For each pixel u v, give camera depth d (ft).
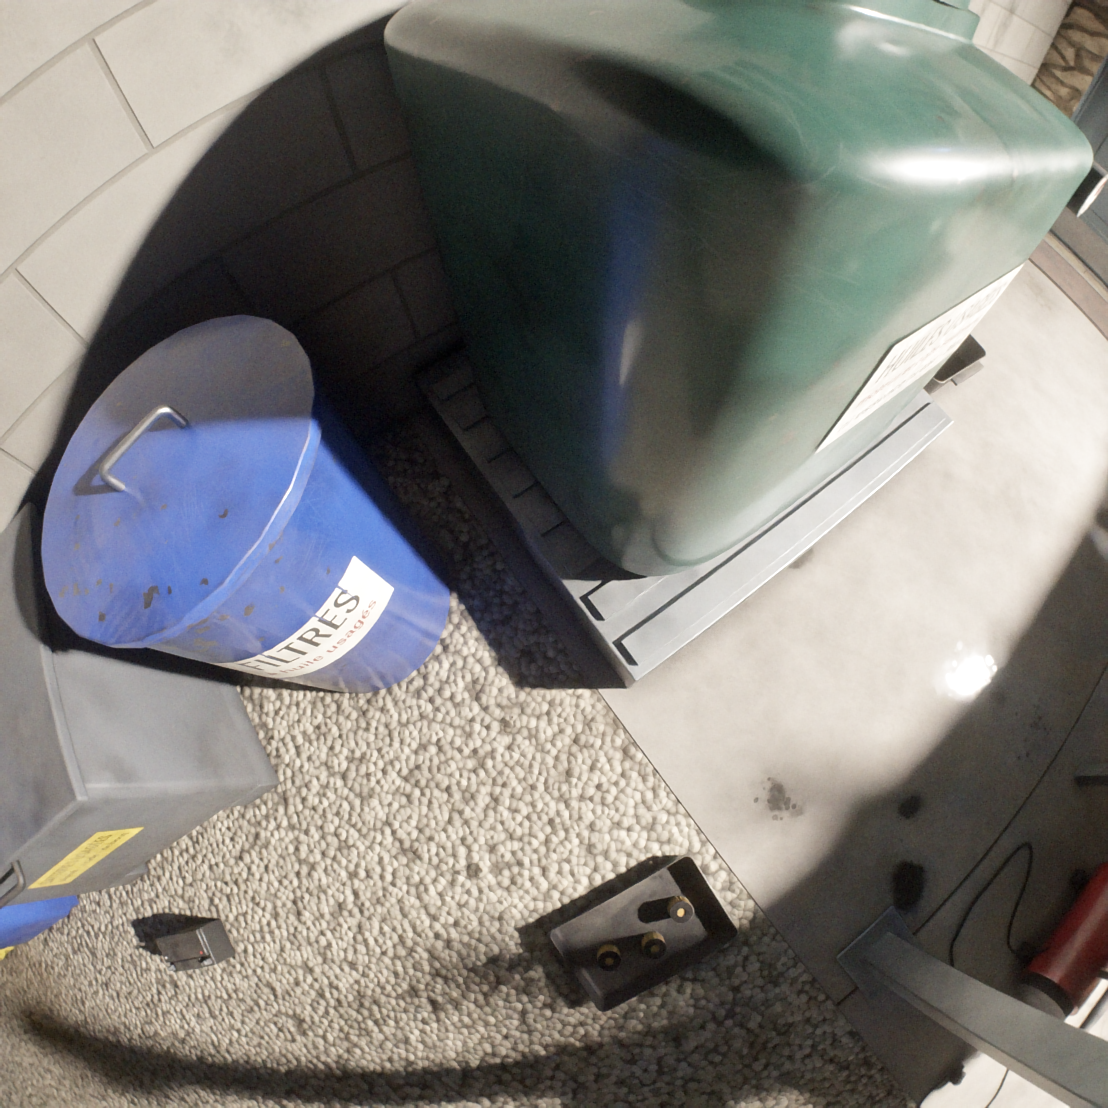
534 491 3.030
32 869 1.407
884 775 2.867
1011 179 0.693
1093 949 1.736
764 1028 2.364
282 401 1.432
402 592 2.422
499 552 3.408
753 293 0.893
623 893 2.700
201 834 2.790
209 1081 2.088
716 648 3.171
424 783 2.938
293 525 1.451
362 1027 2.393
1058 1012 1.645
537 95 0.757
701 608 2.752
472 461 3.131
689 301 0.968
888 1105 2.006
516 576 3.352
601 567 2.872
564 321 1.358
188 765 2.125
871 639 3.158
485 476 3.073
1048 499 3.492
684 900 2.597
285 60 1.221
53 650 1.574
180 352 1.549
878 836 2.741
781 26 0.637
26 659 1.457
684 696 3.081
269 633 1.650
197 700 2.540
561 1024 2.433
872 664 3.104
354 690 2.888
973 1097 1.877
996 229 0.900
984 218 0.795
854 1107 2.045
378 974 2.531
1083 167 0.866
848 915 2.585
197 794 2.125
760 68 0.596
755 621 3.220
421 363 3.384
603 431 1.665
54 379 1.625
